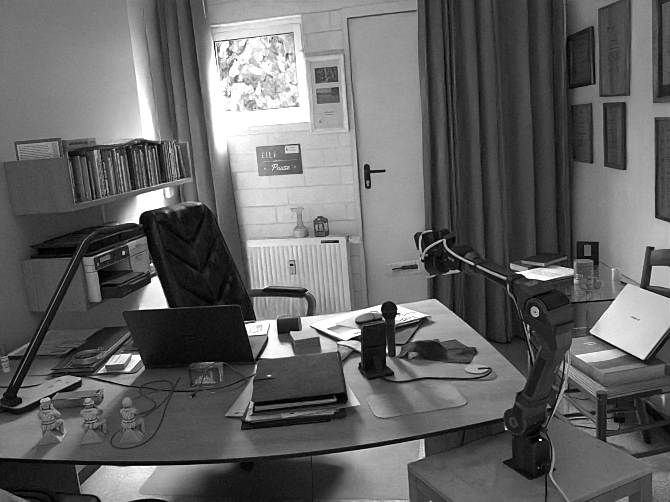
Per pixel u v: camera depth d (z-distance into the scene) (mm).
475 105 3987
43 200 2557
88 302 2629
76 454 1661
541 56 3848
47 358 2419
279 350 2308
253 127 4549
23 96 2686
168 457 1610
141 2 4187
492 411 1715
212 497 2775
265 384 1839
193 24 4286
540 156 3990
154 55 4332
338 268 4477
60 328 2872
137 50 4125
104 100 3251
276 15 4351
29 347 2020
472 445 1665
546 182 3994
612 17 3250
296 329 2481
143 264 2979
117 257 2769
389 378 1985
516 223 4179
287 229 4649
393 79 4281
